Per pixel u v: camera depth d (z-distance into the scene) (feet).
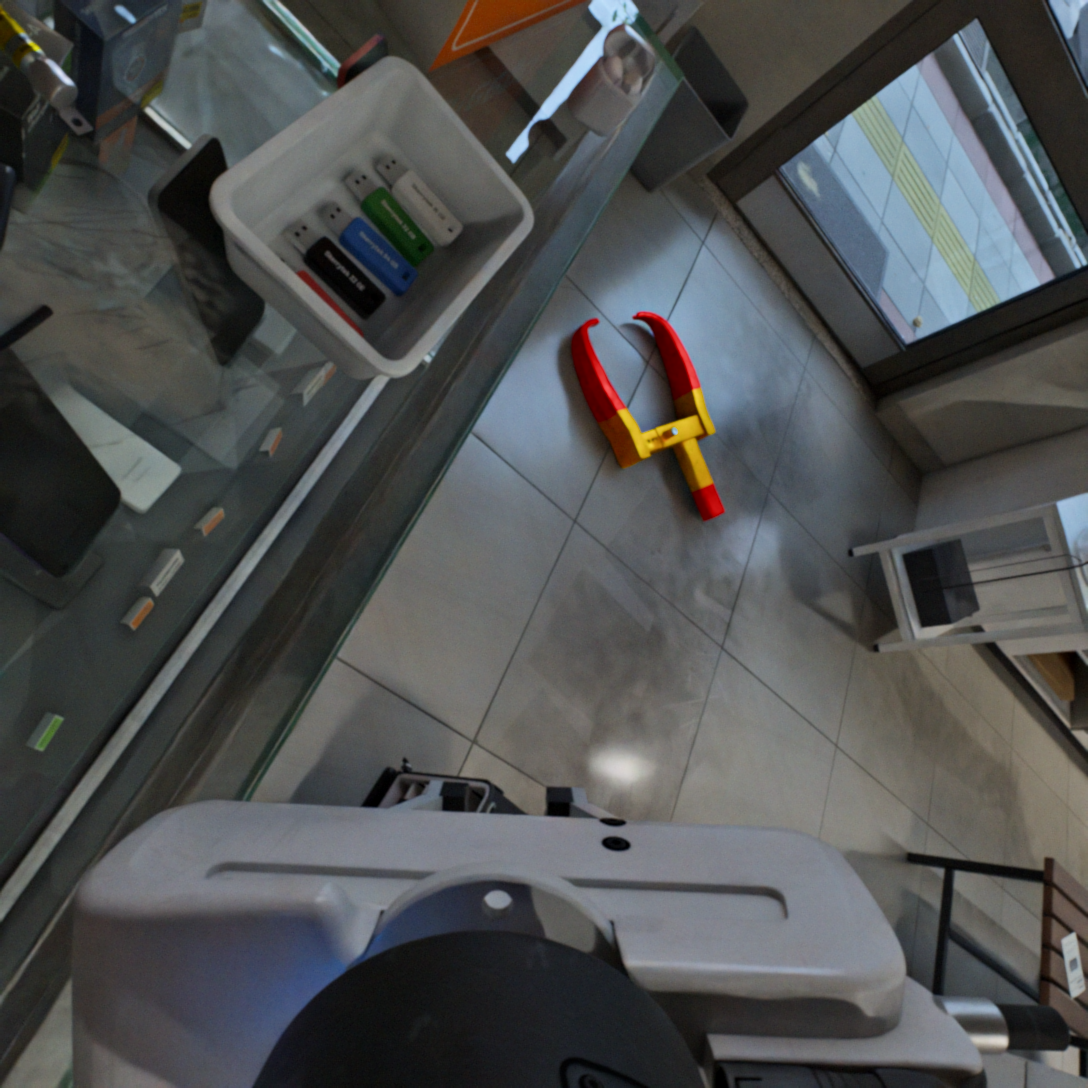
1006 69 5.987
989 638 6.976
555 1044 0.295
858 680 7.647
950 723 8.739
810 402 8.125
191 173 1.457
